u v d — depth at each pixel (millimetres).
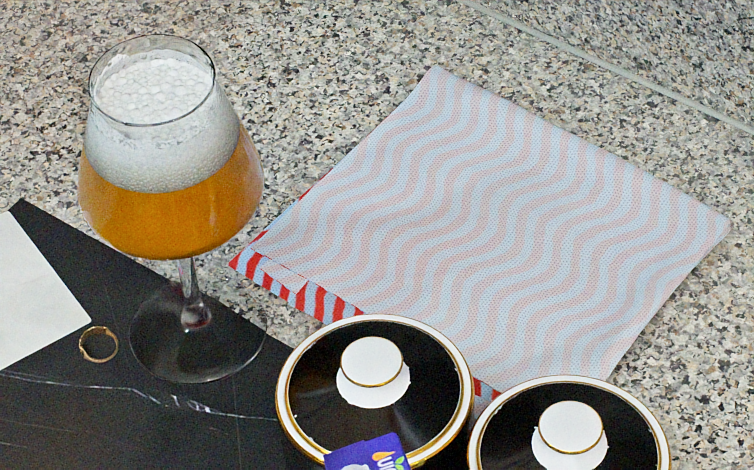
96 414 1154
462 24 1340
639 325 1162
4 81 1326
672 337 1172
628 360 1163
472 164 1256
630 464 1026
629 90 1296
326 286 1201
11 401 1163
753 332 1171
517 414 1047
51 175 1272
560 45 1321
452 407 1056
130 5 1365
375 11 1351
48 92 1318
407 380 1057
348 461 933
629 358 1164
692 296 1190
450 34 1334
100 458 1135
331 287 1200
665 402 1143
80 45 1343
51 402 1161
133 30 1350
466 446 1044
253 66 1324
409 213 1233
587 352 1156
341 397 1053
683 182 1245
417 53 1325
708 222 1211
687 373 1155
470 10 1348
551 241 1214
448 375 1067
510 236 1218
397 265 1208
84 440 1143
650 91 1294
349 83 1311
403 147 1269
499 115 1274
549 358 1159
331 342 1083
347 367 1045
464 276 1201
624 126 1276
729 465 1115
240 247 1228
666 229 1215
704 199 1236
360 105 1298
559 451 1010
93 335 1190
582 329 1170
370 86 1308
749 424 1131
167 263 1223
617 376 1156
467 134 1271
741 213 1228
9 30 1355
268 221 1240
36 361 1180
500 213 1230
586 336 1165
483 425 1048
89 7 1366
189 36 1344
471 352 1166
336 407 1052
